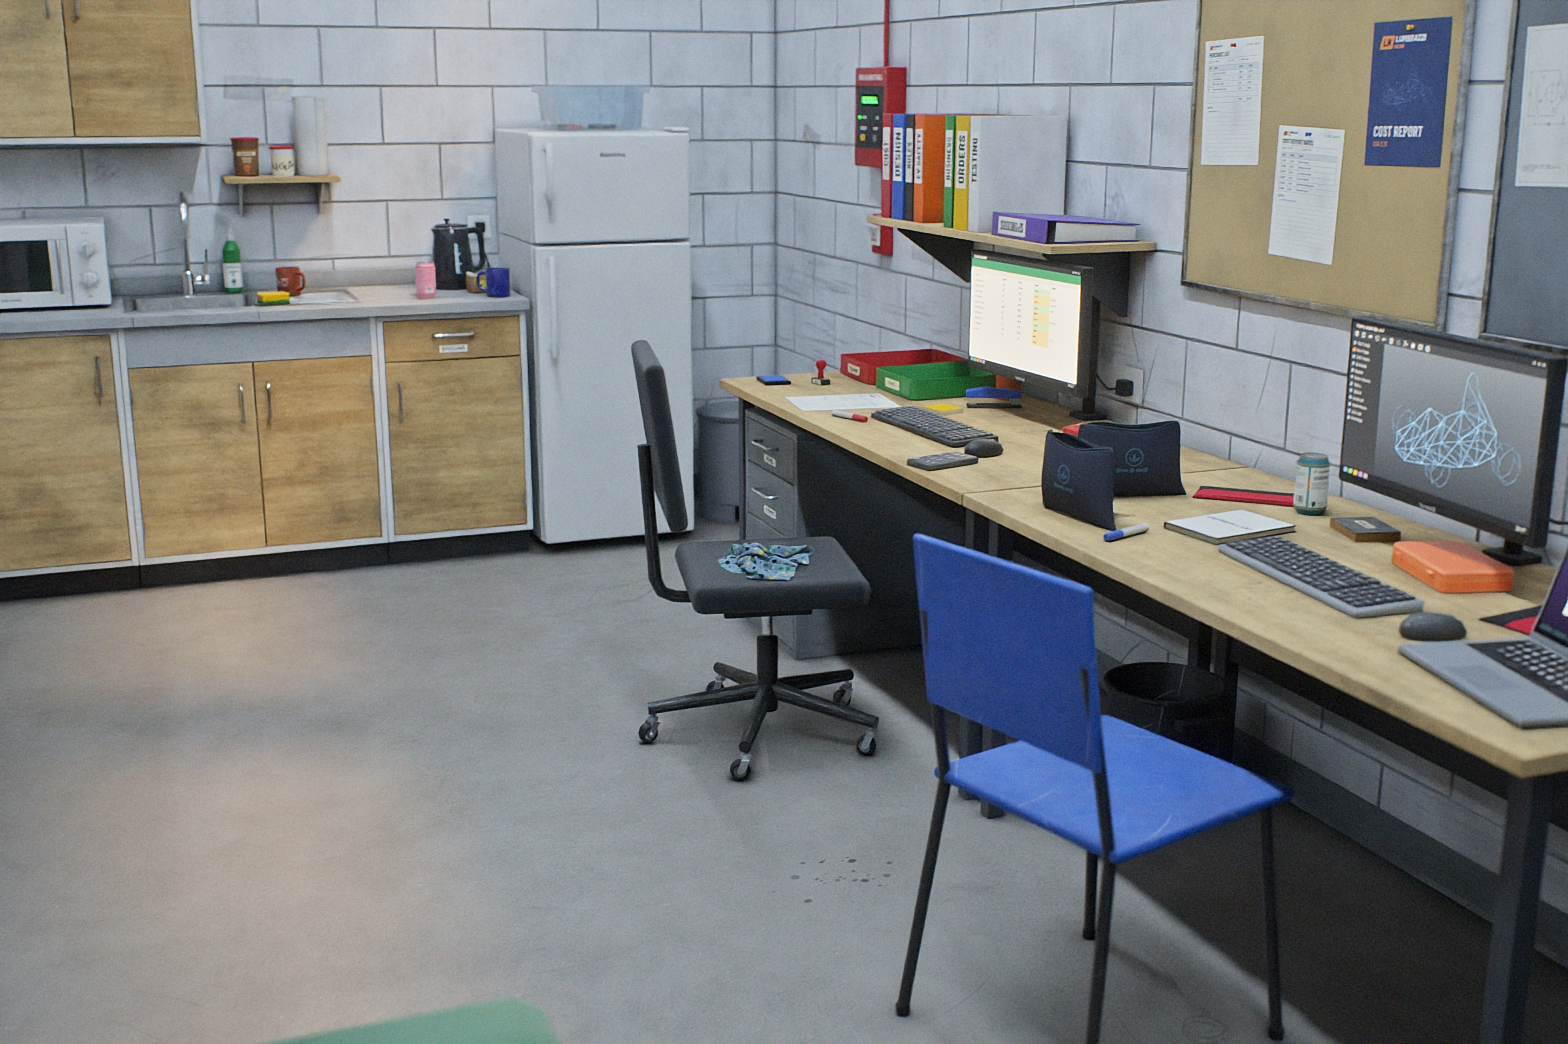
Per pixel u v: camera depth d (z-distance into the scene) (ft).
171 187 19.029
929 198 15.649
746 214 21.554
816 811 12.549
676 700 13.819
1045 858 11.782
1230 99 12.605
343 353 18.235
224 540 18.234
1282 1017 9.761
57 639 16.474
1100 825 8.426
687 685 15.207
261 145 19.292
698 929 10.782
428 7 19.582
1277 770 12.860
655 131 19.002
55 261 17.614
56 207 18.672
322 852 11.869
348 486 18.583
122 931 10.753
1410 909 11.050
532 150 18.357
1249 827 12.280
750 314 21.884
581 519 19.509
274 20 19.017
